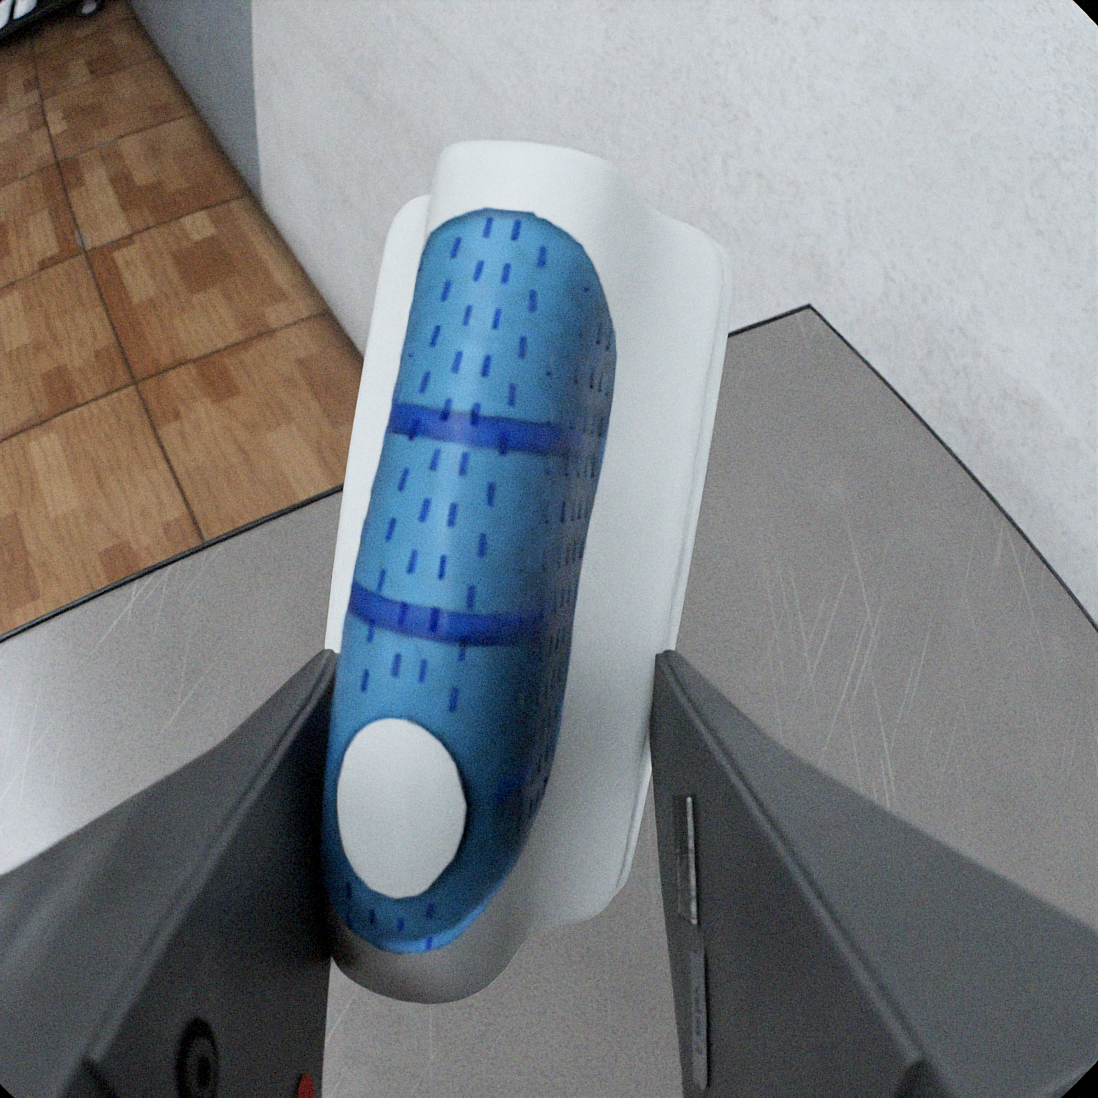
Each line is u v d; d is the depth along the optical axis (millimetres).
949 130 460
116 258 1687
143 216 1769
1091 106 357
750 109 593
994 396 522
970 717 280
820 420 344
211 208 1802
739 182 639
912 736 273
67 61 2191
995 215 461
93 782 231
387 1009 211
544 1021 214
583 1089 205
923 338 555
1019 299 474
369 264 1387
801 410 346
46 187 1809
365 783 76
